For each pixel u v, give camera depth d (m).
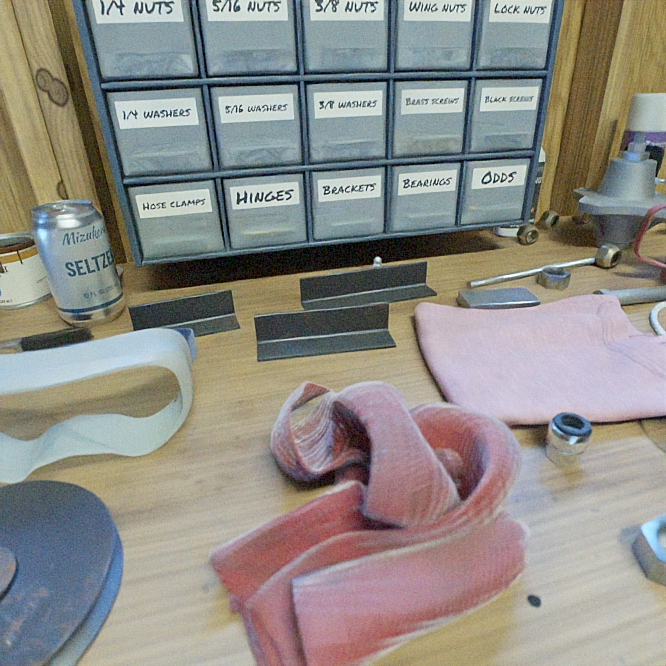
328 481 0.272
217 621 0.201
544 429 0.307
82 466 0.289
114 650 0.190
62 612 0.190
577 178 0.806
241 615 0.198
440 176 0.534
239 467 0.285
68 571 0.210
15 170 0.636
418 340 0.420
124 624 0.200
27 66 0.519
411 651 0.187
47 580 0.205
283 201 0.501
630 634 0.189
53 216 0.408
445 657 0.185
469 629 0.194
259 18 0.416
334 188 0.509
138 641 0.193
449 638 0.191
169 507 0.258
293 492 0.266
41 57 0.517
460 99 0.498
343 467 0.253
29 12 0.495
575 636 0.189
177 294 0.536
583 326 0.391
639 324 0.434
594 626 0.192
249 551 0.206
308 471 0.225
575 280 0.536
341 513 0.212
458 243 0.675
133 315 0.436
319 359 0.396
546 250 0.636
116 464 0.290
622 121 0.845
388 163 0.511
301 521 0.210
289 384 0.364
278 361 0.396
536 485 0.264
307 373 0.377
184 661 0.186
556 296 0.497
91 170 0.591
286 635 0.181
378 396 0.220
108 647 0.191
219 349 0.417
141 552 0.233
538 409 0.296
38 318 0.490
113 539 0.219
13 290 0.502
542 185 0.865
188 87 0.507
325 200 0.513
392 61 0.464
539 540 0.231
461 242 0.679
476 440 0.221
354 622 0.169
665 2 0.759
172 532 0.243
